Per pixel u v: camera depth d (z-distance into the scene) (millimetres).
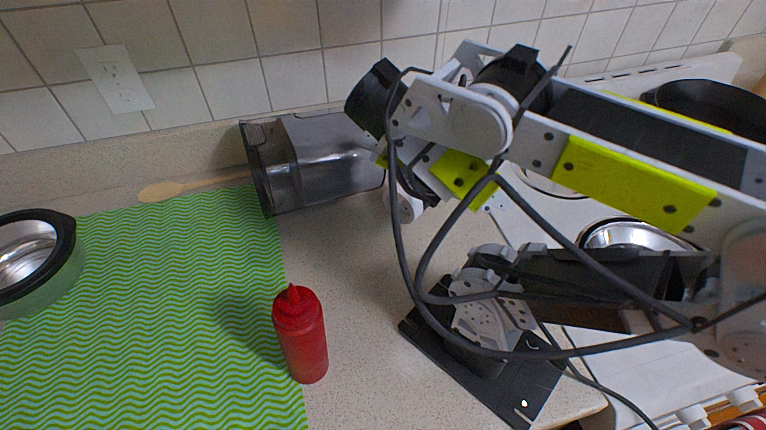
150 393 516
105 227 701
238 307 597
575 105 271
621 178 241
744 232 215
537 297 344
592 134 251
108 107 664
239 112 743
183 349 555
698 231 237
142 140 710
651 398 514
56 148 691
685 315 280
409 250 668
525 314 383
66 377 530
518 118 261
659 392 518
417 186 355
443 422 494
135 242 679
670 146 244
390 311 594
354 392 517
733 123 873
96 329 574
